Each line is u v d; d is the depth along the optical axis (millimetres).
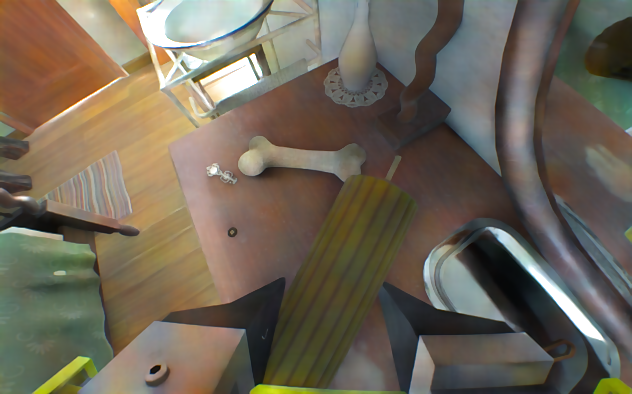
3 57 1187
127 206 1210
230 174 321
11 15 1077
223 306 87
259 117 356
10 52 1189
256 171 296
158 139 1382
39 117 1557
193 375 52
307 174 308
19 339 500
